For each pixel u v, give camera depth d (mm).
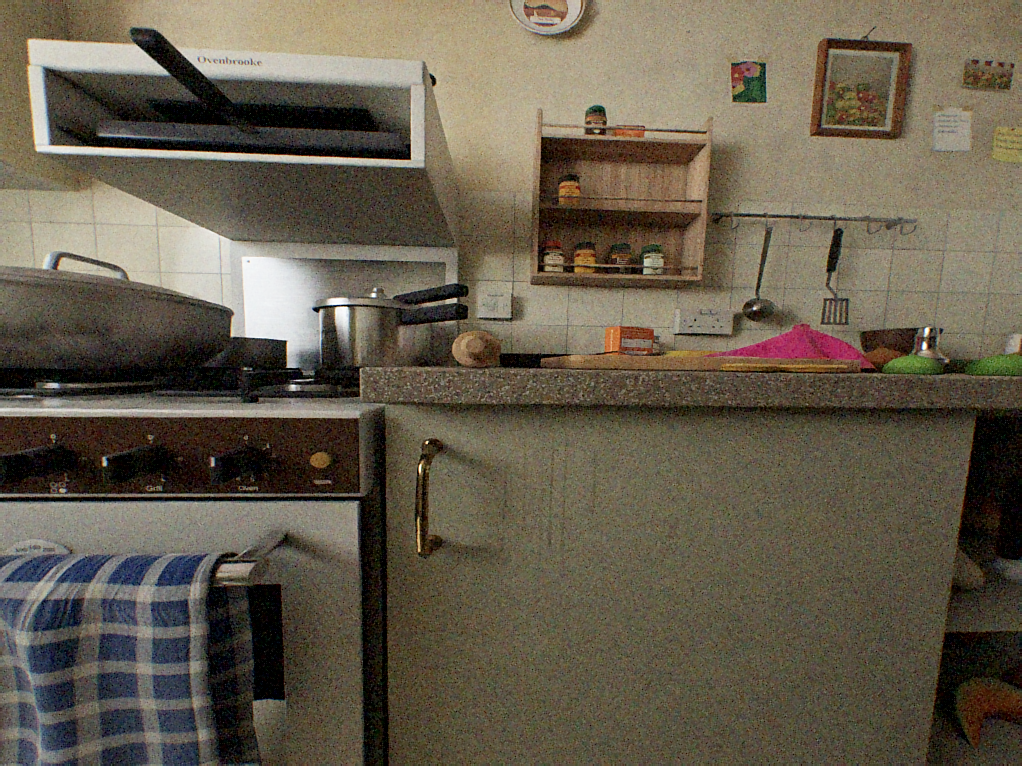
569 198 791
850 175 886
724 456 328
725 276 889
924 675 359
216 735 236
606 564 333
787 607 345
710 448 327
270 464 289
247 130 494
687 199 788
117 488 285
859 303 911
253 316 802
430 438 314
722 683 350
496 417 315
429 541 312
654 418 322
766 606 344
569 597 334
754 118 863
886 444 334
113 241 819
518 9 805
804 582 344
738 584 341
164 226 821
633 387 278
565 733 347
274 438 287
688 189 851
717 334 886
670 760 355
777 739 359
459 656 335
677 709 350
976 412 357
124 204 813
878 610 350
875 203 895
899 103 863
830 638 351
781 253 890
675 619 341
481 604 331
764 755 360
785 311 904
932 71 871
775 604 345
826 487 336
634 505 329
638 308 887
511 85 831
